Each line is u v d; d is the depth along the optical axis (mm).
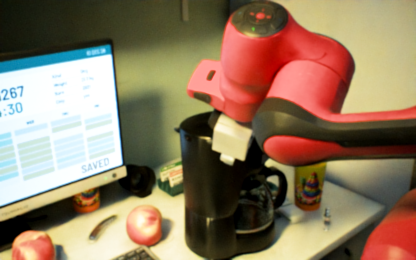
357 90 1191
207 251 971
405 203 720
